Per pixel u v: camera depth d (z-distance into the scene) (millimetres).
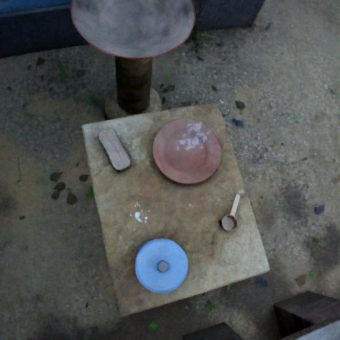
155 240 616
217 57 1650
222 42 1686
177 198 803
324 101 1671
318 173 1523
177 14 843
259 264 781
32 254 1216
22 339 1113
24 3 1186
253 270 774
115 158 768
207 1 1447
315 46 1791
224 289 1284
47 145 1365
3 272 1178
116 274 724
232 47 1688
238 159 1481
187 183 778
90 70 1513
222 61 1646
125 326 1185
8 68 1447
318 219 1448
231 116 1551
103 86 1495
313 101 1656
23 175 1306
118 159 769
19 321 1132
